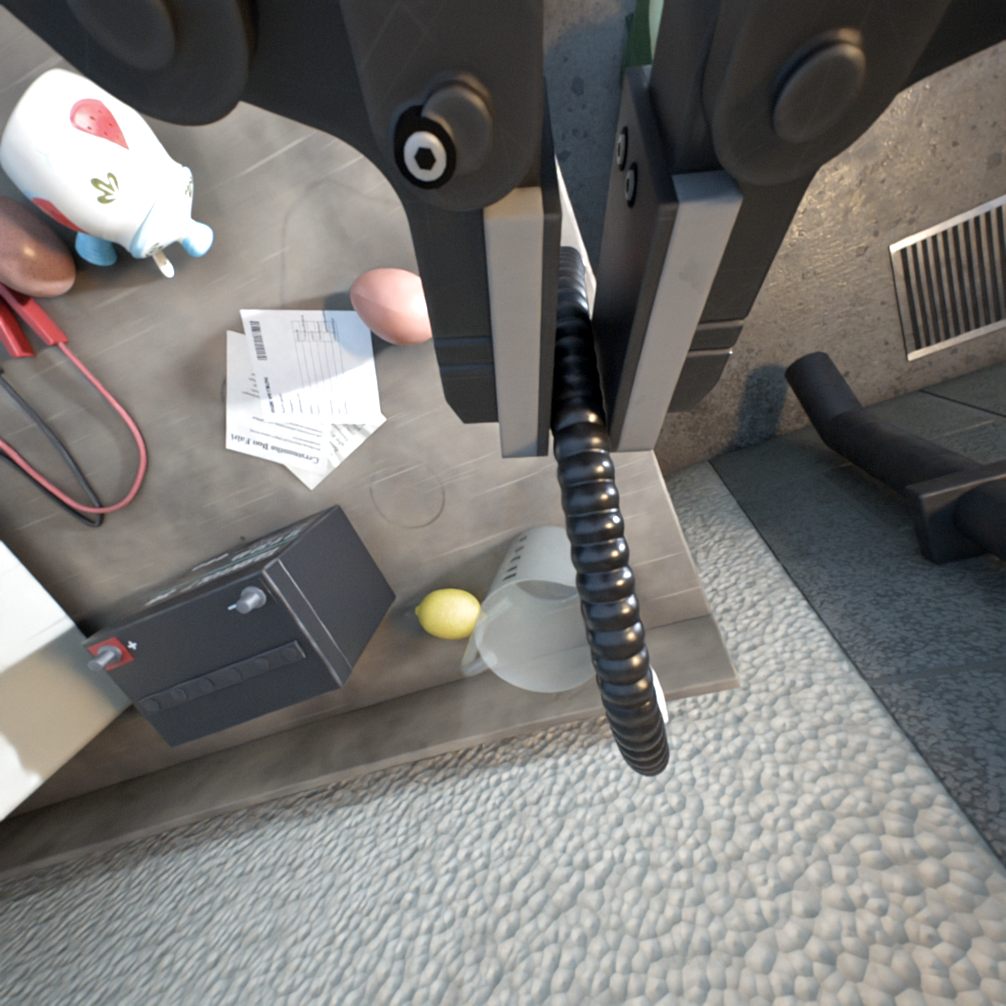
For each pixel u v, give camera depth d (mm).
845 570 664
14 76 480
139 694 524
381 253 486
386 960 481
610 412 70
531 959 432
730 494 958
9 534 662
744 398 1080
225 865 667
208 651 494
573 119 951
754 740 511
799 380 933
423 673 665
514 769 596
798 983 362
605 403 74
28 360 575
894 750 460
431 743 577
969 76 877
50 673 636
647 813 490
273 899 591
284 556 484
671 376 63
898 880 387
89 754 790
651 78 54
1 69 480
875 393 1049
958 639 525
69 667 653
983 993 333
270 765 673
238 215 493
